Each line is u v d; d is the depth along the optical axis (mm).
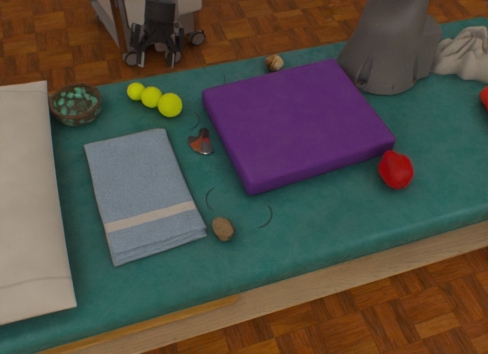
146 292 1007
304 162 1157
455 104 1387
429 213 1158
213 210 1134
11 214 971
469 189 1206
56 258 959
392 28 1267
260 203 1152
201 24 2571
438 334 1619
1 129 1102
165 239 1060
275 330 1602
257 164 1147
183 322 1400
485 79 1436
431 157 1262
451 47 1418
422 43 1352
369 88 1386
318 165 1167
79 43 2433
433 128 1325
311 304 1662
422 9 1272
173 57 1288
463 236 1618
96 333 1001
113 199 1115
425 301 1687
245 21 2604
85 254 1051
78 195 1142
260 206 1147
